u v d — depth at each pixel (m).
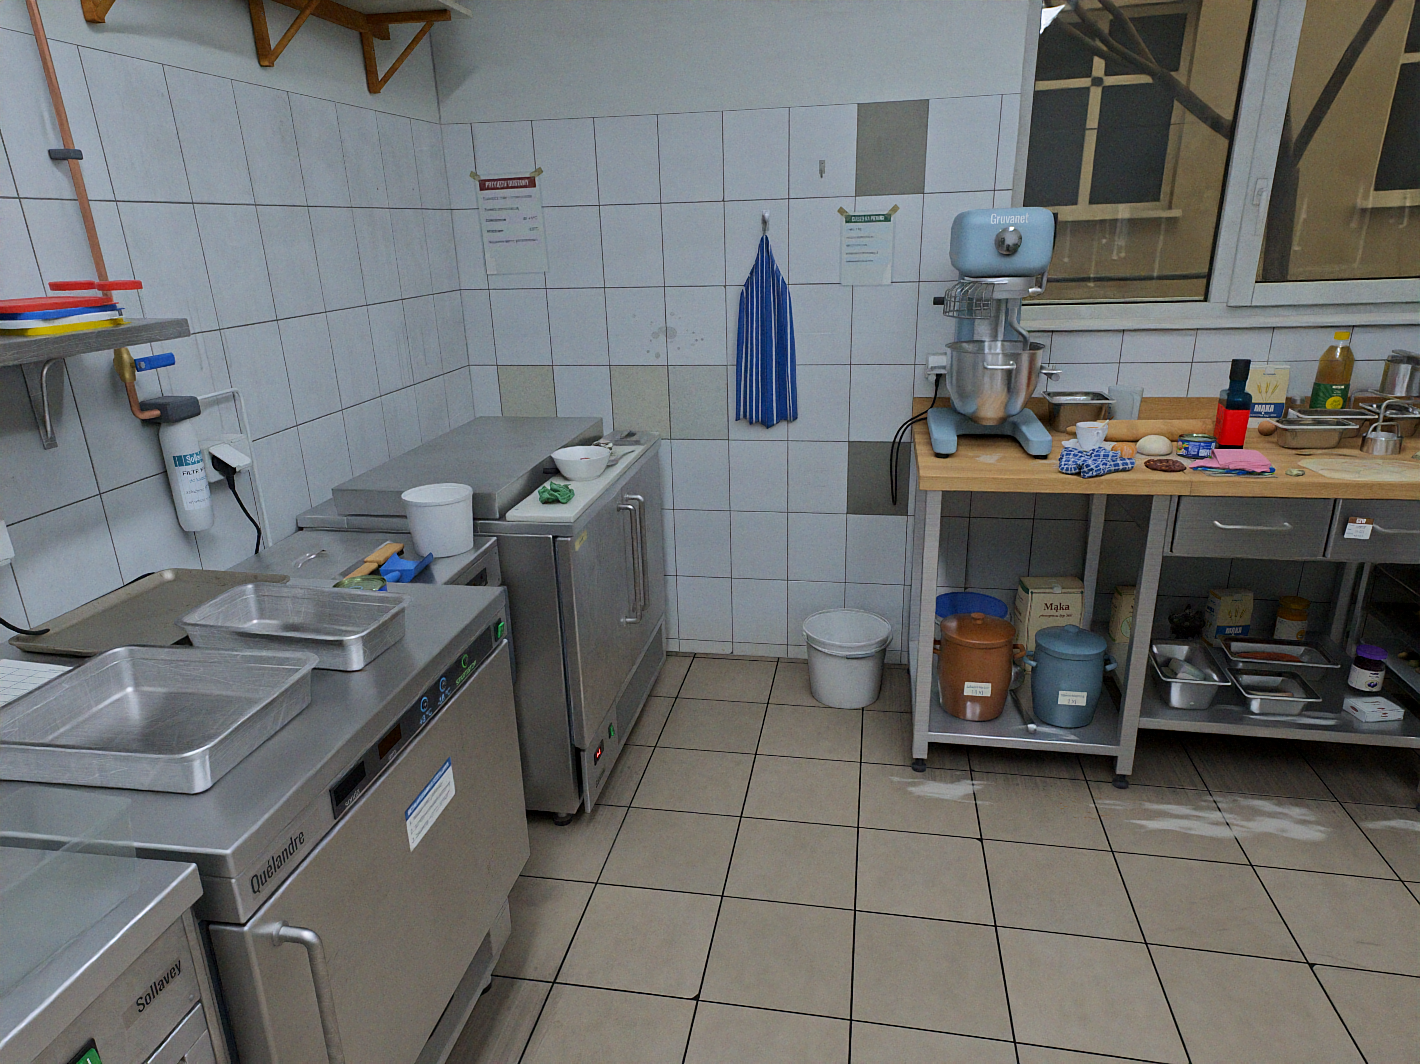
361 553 2.016
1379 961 1.956
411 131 2.762
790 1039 1.795
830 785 2.581
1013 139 2.664
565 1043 1.802
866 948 2.009
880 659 2.951
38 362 1.578
